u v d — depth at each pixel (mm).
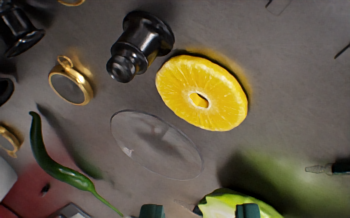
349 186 397
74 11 391
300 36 307
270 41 321
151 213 233
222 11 321
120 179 589
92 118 509
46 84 500
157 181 548
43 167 592
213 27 335
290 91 347
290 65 329
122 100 457
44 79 494
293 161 407
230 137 422
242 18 318
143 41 346
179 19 345
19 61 491
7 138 634
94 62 431
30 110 563
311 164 398
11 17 401
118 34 388
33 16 422
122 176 580
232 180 473
